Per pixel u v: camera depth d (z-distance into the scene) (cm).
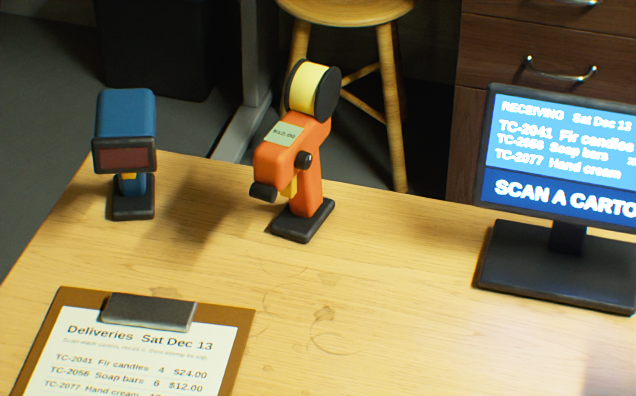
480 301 163.9
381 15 294.9
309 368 155.1
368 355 156.8
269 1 333.6
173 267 167.6
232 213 175.5
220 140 331.3
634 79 279.1
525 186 162.3
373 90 355.2
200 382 152.5
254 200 177.6
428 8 347.5
